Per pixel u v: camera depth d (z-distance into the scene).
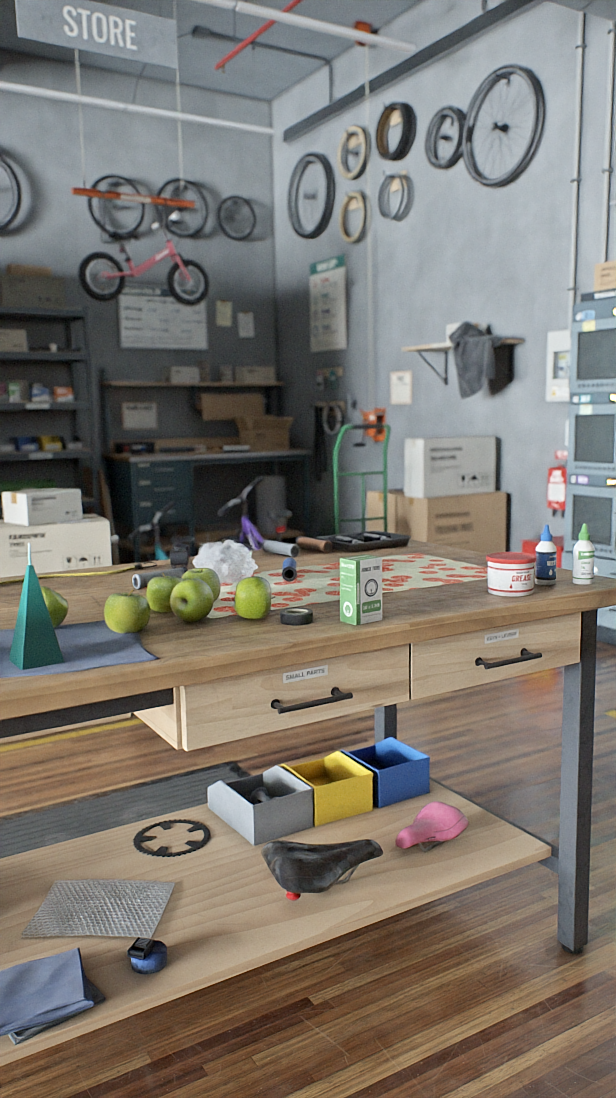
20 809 2.766
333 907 1.779
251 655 1.389
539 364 5.384
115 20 3.812
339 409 7.326
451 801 2.248
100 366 7.368
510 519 5.725
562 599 1.740
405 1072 1.648
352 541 2.378
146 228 7.426
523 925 2.104
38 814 2.718
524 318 5.457
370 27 6.413
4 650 1.404
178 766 3.077
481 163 5.660
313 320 7.579
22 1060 1.697
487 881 2.299
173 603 1.549
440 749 3.191
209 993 1.877
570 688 1.912
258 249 7.979
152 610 1.675
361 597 1.530
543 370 5.360
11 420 7.053
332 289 7.277
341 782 2.145
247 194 7.859
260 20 6.270
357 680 1.555
